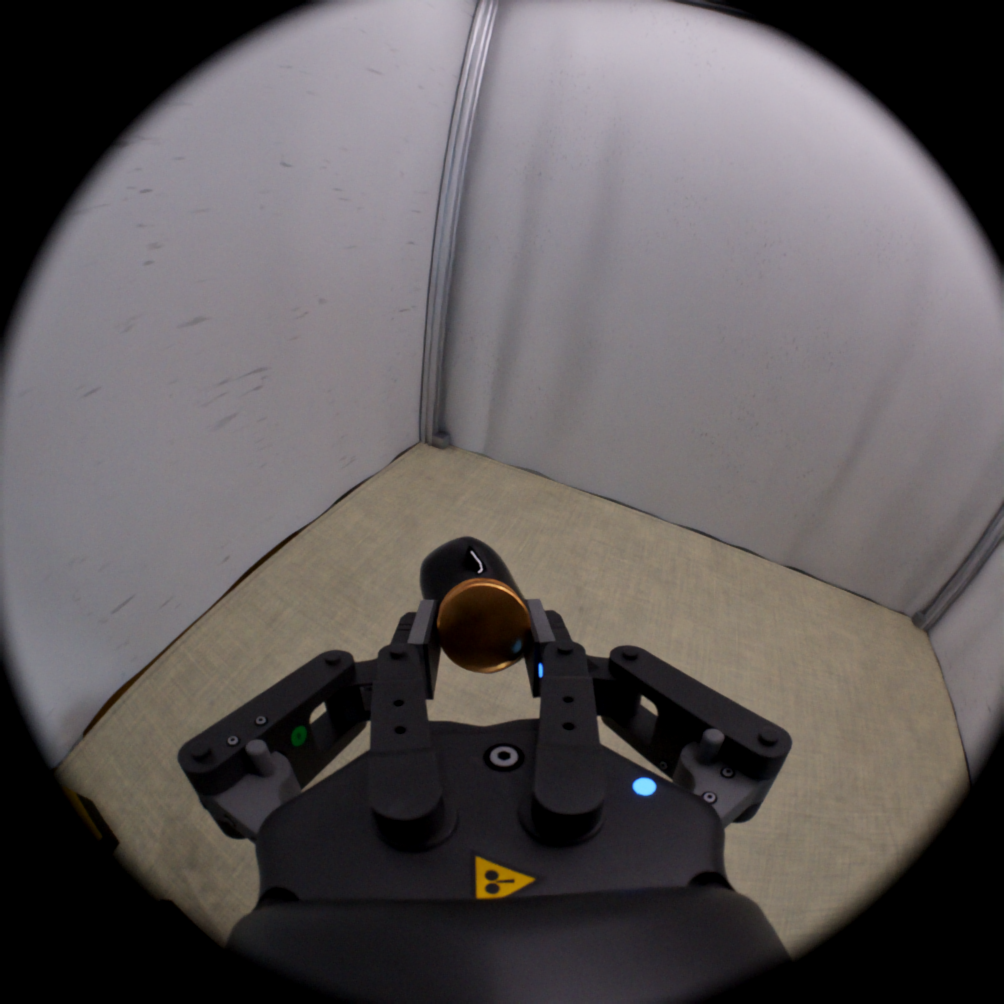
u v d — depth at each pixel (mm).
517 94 427
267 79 185
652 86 352
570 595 569
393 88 328
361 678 96
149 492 300
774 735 61
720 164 399
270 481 493
